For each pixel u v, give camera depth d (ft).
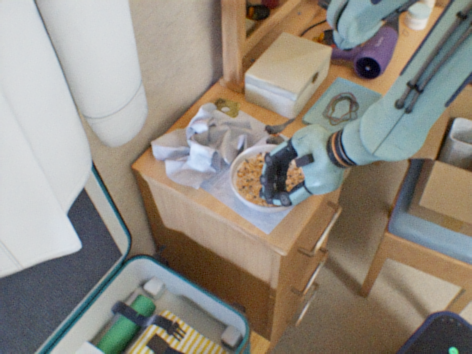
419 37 4.337
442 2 5.704
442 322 4.255
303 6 4.547
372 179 6.382
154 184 3.380
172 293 3.690
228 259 3.605
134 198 3.737
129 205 3.717
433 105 1.867
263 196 2.818
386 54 3.816
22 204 1.760
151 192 3.558
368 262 5.596
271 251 3.110
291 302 4.386
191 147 3.192
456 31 1.673
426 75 1.806
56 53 1.837
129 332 3.399
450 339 4.159
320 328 5.102
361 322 5.140
